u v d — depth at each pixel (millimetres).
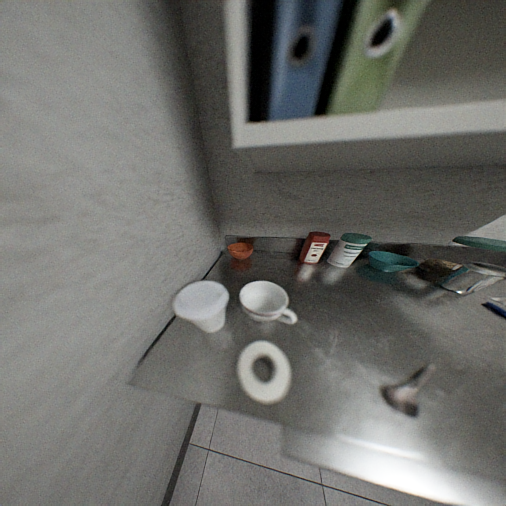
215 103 348
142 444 300
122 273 213
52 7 123
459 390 190
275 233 591
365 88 142
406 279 429
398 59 128
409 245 509
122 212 203
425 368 211
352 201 455
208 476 478
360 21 119
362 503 434
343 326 281
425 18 230
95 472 207
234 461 504
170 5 244
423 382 193
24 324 128
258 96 276
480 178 367
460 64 253
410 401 178
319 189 446
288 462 501
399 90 283
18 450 133
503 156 257
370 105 149
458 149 211
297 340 255
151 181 246
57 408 157
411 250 522
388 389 187
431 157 260
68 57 136
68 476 174
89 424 191
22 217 120
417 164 327
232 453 520
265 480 470
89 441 194
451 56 249
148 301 271
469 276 342
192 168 369
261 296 356
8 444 126
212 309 195
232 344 250
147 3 204
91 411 192
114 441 232
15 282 120
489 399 181
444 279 386
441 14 226
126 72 187
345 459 161
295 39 129
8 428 125
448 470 155
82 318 170
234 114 170
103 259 185
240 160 425
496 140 174
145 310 266
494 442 150
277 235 597
